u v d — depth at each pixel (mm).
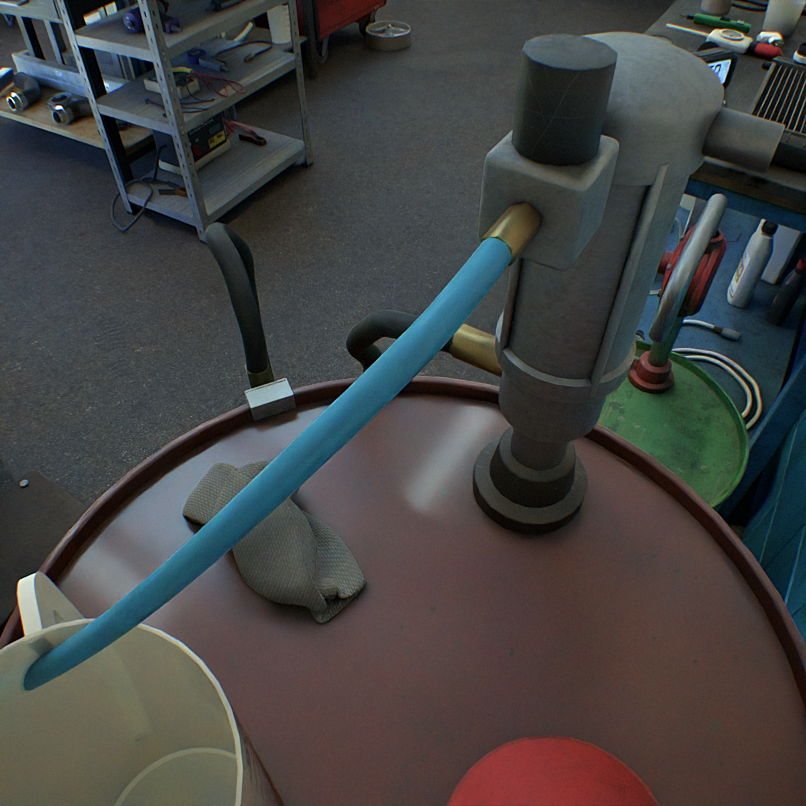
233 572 498
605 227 306
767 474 1641
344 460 563
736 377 1669
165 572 229
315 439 199
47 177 2766
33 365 2027
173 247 2405
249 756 261
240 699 437
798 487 1279
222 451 571
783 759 403
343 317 2140
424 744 418
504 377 438
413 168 2727
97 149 2909
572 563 499
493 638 463
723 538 500
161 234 2460
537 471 491
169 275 2299
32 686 285
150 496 542
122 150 2478
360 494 541
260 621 473
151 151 2876
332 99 3162
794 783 394
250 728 425
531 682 442
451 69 3374
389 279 2260
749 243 1755
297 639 464
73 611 339
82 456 1797
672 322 804
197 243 2417
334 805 395
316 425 201
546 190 228
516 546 509
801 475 1297
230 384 1960
